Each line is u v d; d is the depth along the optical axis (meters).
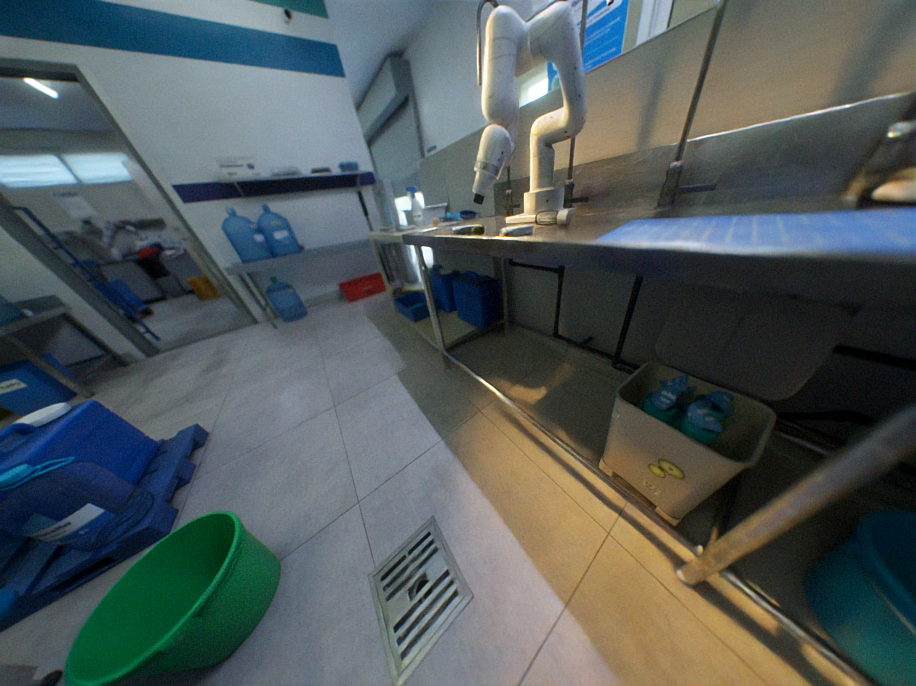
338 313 2.490
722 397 0.523
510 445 0.909
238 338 2.269
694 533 0.616
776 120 0.523
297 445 1.052
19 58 1.396
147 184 3.171
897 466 0.492
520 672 0.472
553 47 0.514
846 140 0.457
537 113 0.930
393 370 1.451
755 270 0.249
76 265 4.026
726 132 0.569
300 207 2.450
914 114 0.370
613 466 0.715
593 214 0.757
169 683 0.519
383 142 4.564
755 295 0.497
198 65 1.786
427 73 2.949
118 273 4.009
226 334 2.411
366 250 2.995
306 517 0.785
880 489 0.613
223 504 0.862
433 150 3.478
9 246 1.576
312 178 2.329
